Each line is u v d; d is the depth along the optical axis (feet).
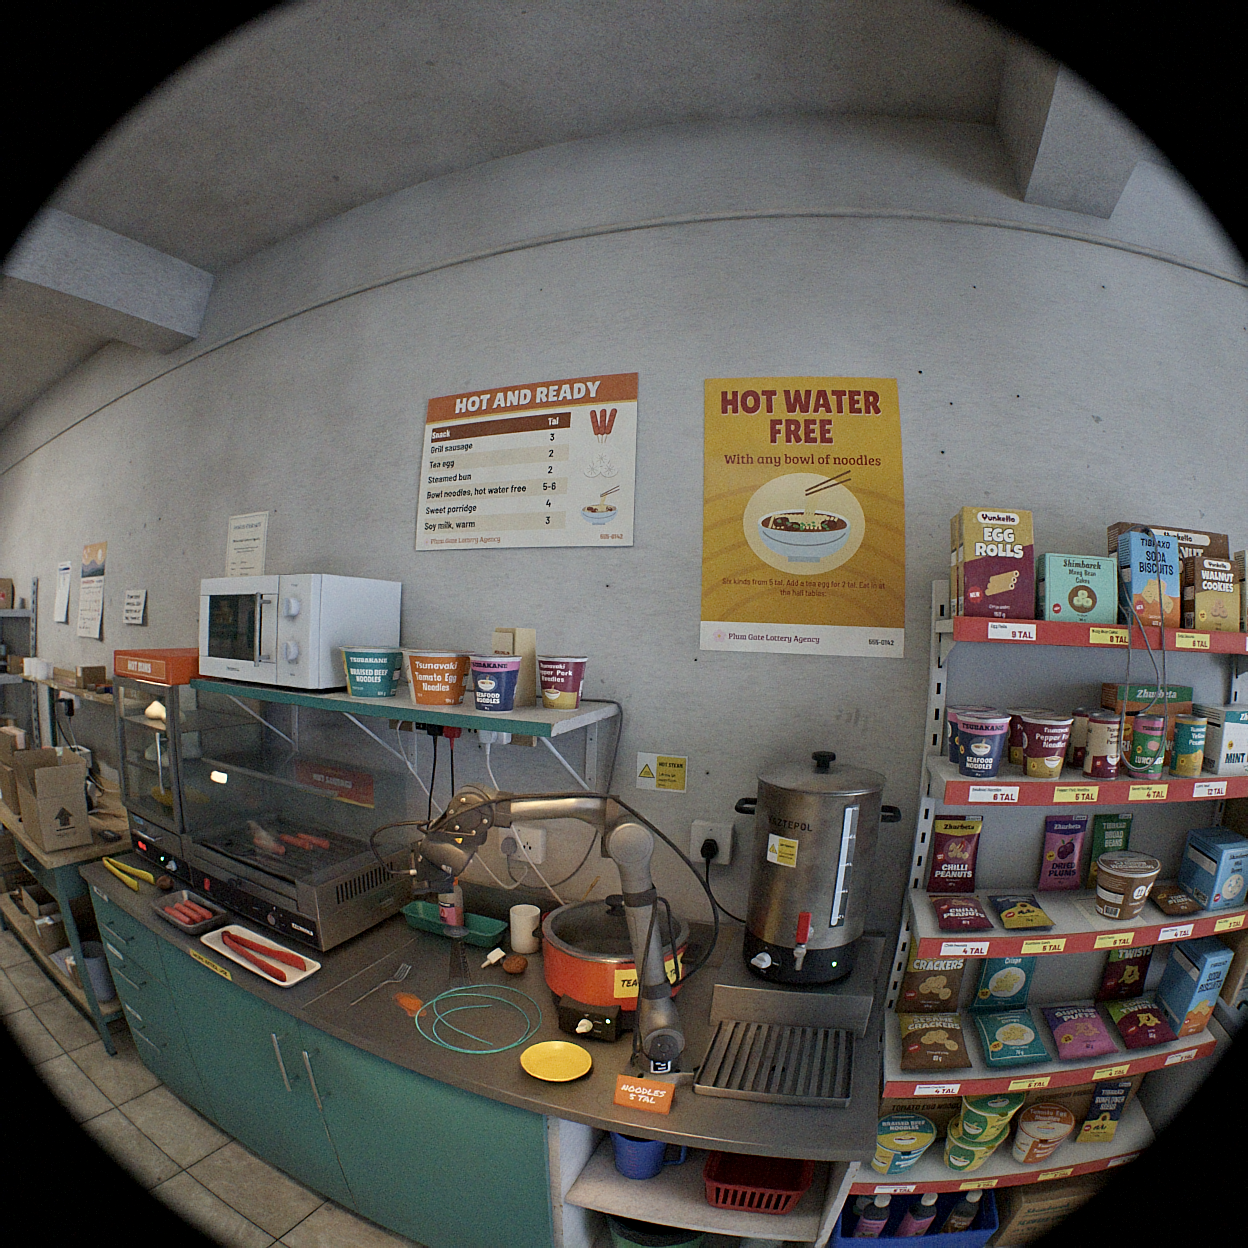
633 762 4.702
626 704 4.713
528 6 2.922
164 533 6.529
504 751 5.021
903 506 4.090
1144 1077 3.241
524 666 4.367
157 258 5.437
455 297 5.164
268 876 4.201
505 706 3.971
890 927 4.119
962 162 3.745
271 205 5.211
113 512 7.050
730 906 4.486
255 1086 3.679
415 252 5.325
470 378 5.102
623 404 4.671
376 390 5.419
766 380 4.358
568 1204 3.008
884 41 2.948
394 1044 3.136
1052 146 2.776
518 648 4.338
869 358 4.126
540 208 4.910
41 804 4.616
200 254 5.819
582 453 4.774
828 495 4.249
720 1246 3.436
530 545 4.908
